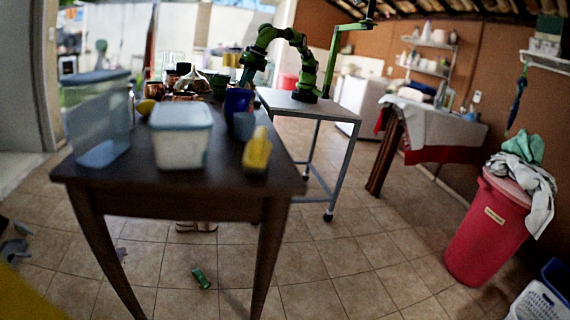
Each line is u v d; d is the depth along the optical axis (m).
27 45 1.075
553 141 1.114
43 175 1.267
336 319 0.897
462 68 2.086
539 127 1.248
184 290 0.905
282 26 4.456
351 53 4.538
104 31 4.426
